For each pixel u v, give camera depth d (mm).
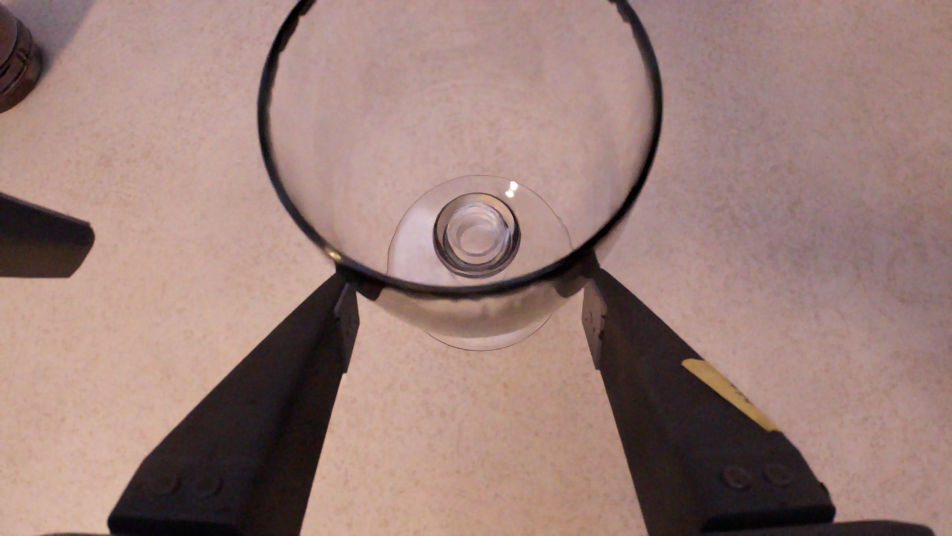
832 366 347
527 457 335
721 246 371
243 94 411
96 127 406
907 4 430
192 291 368
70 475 334
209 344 357
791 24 423
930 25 424
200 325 361
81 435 341
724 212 378
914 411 337
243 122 404
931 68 411
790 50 416
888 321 354
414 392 347
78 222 94
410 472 334
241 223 381
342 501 329
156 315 363
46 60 426
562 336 356
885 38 419
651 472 102
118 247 378
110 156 398
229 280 369
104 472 334
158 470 84
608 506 326
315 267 371
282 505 95
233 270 371
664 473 95
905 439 332
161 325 361
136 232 381
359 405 345
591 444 337
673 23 423
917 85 407
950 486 323
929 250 368
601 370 144
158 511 77
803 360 348
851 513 321
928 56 415
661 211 379
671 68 411
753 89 405
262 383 106
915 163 387
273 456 92
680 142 393
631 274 366
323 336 127
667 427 96
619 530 322
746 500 79
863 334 352
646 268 367
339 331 140
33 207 88
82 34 433
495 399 345
